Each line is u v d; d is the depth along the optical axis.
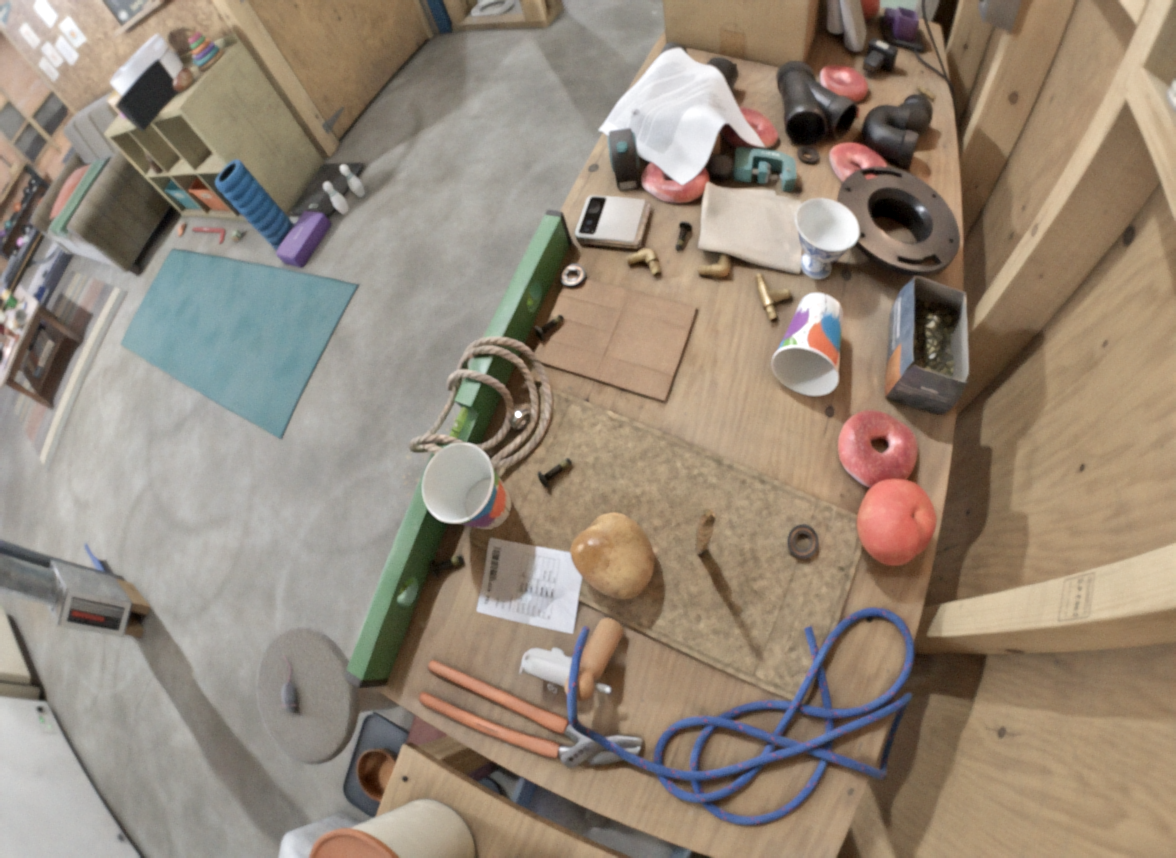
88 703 1.431
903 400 0.533
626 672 0.506
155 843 1.178
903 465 0.498
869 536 0.454
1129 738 0.195
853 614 0.474
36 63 1.704
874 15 0.780
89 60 1.679
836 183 0.664
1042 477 0.457
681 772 0.447
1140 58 0.187
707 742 0.467
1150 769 0.160
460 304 1.663
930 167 0.648
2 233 2.996
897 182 0.583
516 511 0.582
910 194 0.574
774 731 0.453
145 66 1.352
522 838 0.493
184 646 1.437
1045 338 0.505
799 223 0.564
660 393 0.598
